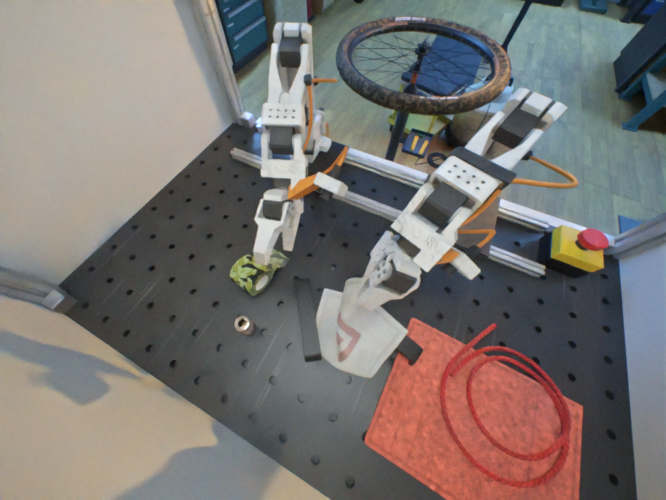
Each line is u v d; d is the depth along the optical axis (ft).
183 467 0.715
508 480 1.038
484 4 10.707
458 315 1.399
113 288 1.479
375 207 1.684
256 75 8.009
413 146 4.403
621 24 9.748
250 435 1.138
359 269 1.536
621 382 1.238
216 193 1.832
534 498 1.024
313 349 1.224
